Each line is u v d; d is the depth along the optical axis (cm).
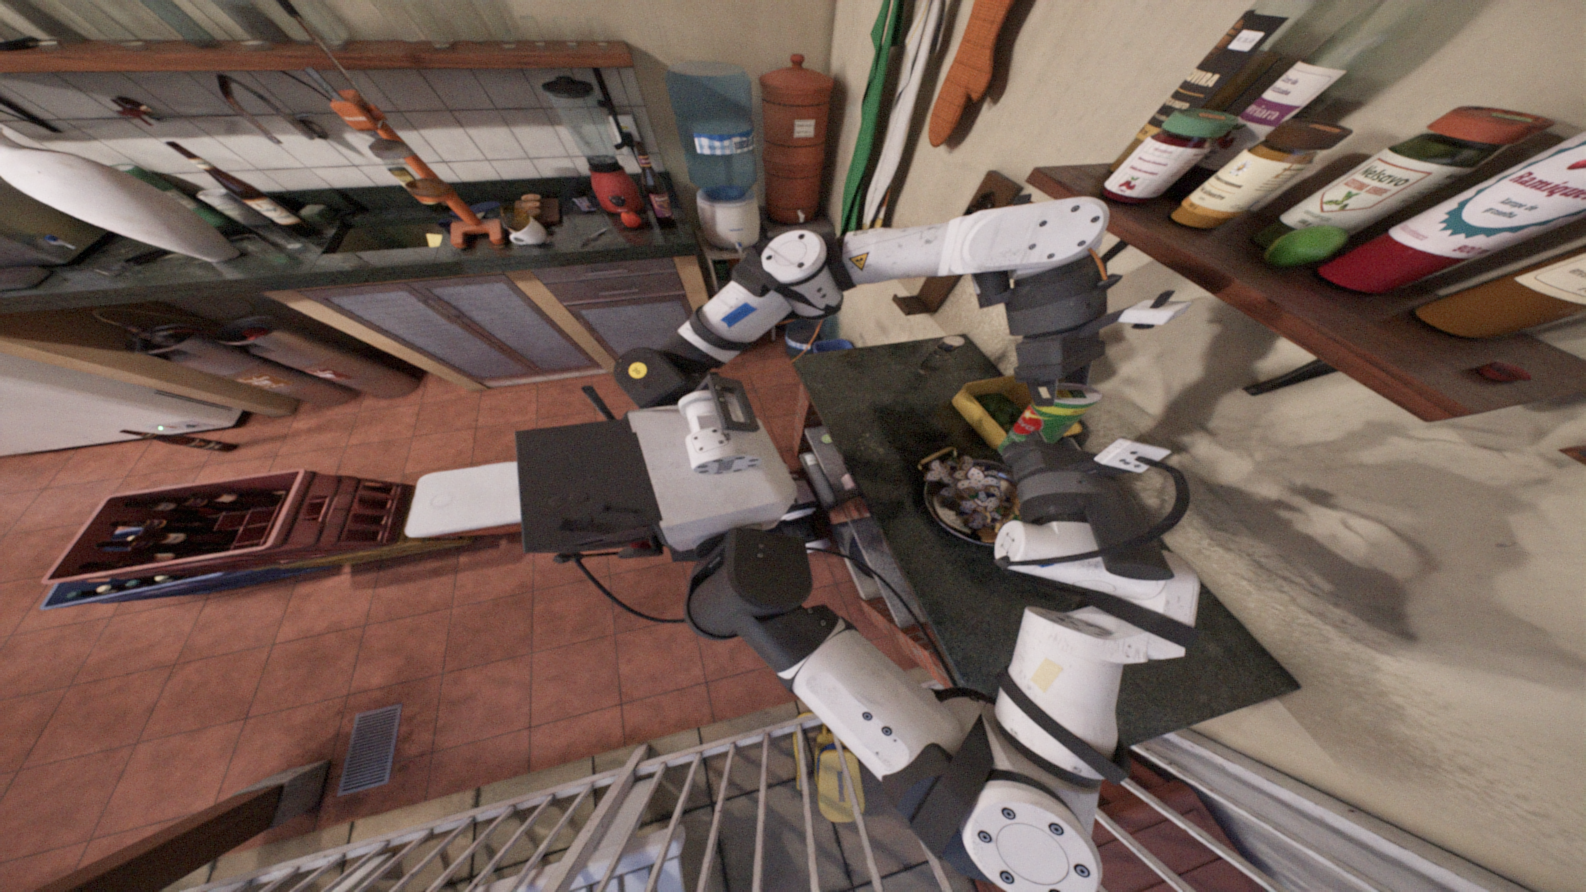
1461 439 34.6
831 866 97.7
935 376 86.2
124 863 73.2
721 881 95.5
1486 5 27.6
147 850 76.1
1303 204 33.7
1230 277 33.8
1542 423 30.9
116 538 117.0
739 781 106.6
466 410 179.6
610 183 118.1
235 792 95.9
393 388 177.1
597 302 142.7
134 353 133.2
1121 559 22.5
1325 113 35.5
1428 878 47.2
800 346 190.9
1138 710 50.6
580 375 193.8
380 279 110.7
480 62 87.1
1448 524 36.9
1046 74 57.3
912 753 23.5
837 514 116.5
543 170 125.5
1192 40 42.0
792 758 109.9
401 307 126.5
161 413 147.1
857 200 116.5
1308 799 54.1
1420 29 30.1
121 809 99.4
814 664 26.7
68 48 77.1
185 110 95.0
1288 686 52.8
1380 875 51.9
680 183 139.9
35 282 97.0
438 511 114.3
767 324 43.3
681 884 77.4
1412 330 29.9
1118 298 58.4
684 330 42.1
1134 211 40.8
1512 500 33.3
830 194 142.4
